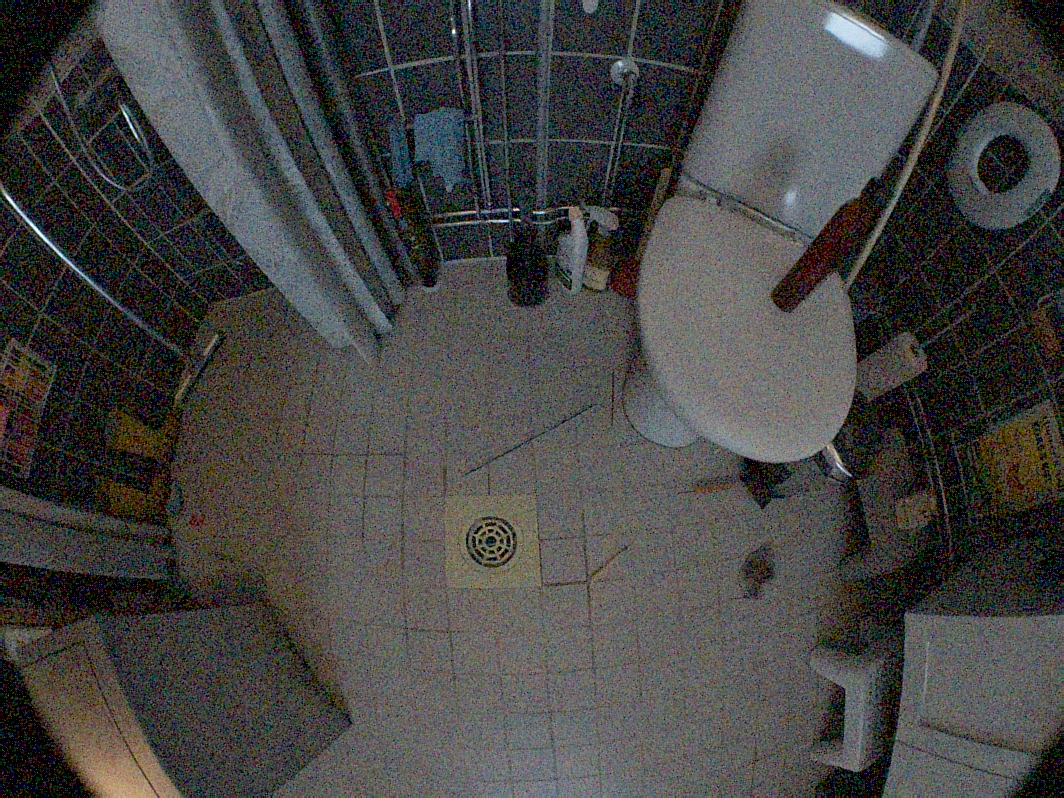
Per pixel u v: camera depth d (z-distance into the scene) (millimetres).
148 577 425
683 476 748
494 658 582
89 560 260
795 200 444
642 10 347
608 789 450
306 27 250
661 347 371
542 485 732
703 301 394
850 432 495
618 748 500
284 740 301
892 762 209
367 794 393
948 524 492
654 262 420
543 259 836
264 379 791
